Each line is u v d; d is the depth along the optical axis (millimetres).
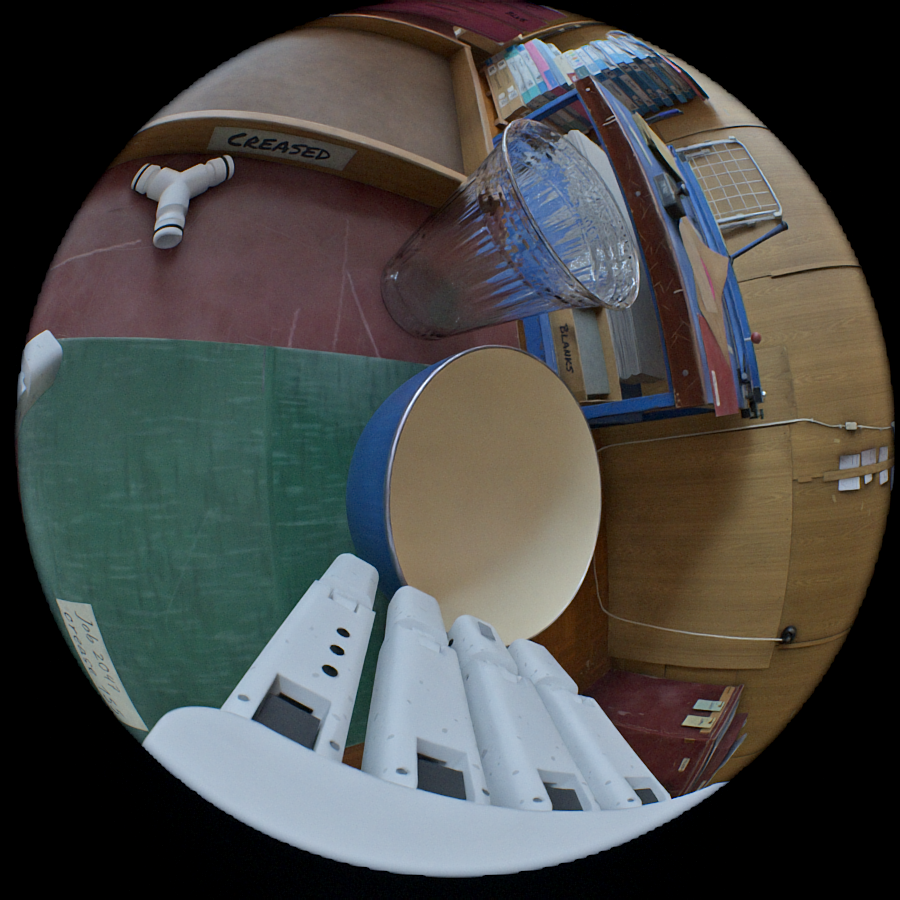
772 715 946
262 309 177
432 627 87
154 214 135
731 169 1124
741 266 1227
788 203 938
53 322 98
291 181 188
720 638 1308
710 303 831
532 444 221
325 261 201
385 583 132
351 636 62
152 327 140
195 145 137
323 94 194
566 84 1268
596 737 60
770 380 1191
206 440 155
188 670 130
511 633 161
